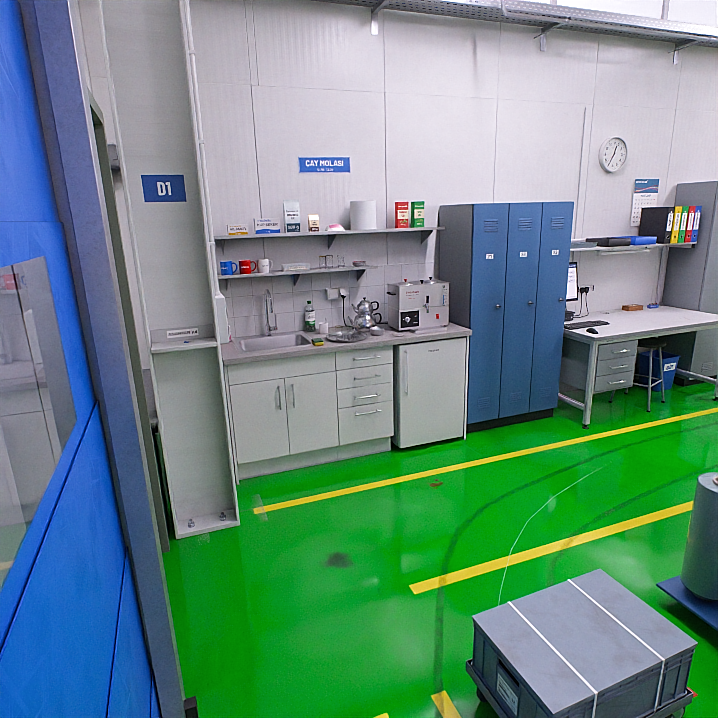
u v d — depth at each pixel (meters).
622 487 3.263
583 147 4.389
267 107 3.434
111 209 2.264
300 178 3.627
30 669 0.586
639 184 4.685
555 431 4.122
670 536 2.762
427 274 4.161
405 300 3.697
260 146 3.481
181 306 2.702
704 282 4.716
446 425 3.903
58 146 1.111
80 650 0.805
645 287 5.050
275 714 1.837
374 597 2.389
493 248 3.739
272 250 3.685
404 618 2.259
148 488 1.354
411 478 3.457
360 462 3.705
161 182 2.522
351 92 3.601
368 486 3.372
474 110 3.956
